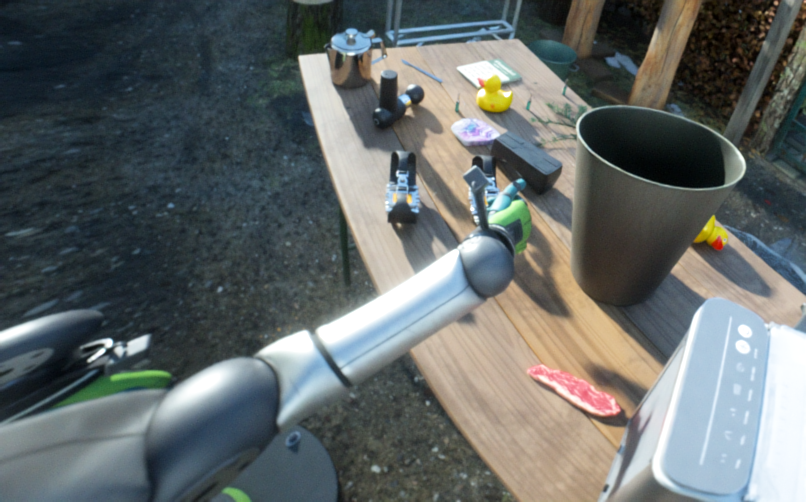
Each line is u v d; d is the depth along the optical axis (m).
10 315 0.863
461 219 0.842
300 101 1.944
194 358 0.841
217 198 1.240
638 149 0.857
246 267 1.098
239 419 0.257
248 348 0.897
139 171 1.169
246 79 1.870
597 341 0.710
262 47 2.142
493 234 0.569
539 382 0.609
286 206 1.420
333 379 0.324
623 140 0.839
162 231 1.044
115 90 1.405
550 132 1.186
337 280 1.281
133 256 0.972
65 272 0.925
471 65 1.317
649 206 0.672
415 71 1.213
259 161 1.519
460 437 0.996
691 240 0.756
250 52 2.055
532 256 0.826
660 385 0.500
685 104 3.228
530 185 0.973
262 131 1.661
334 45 0.998
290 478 0.712
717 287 0.897
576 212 0.748
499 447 0.486
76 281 0.914
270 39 2.236
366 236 0.717
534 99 1.293
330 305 1.183
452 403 0.522
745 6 3.069
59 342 0.454
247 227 1.231
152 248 0.999
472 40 2.850
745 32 3.066
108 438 0.226
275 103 1.847
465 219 0.845
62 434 0.215
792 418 0.461
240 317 0.952
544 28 3.604
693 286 0.882
